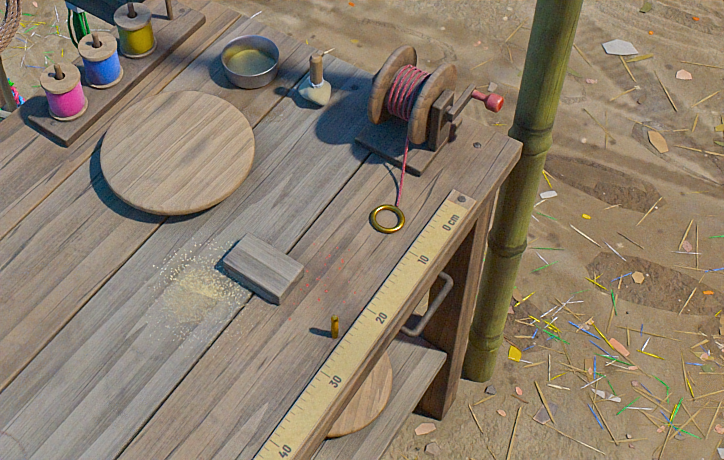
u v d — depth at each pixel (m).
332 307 1.145
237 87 1.433
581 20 2.575
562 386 1.841
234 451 1.030
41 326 1.169
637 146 2.244
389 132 1.319
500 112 2.366
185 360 1.115
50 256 1.244
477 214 1.243
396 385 1.604
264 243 1.195
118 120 1.356
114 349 1.136
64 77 1.380
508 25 2.592
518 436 1.780
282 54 1.475
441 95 1.240
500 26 2.592
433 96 1.230
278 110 1.391
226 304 1.164
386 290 1.148
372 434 1.548
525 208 1.456
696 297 1.947
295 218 1.247
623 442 1.752
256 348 1.117
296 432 1.032
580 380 1.846
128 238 1.251
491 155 1.288
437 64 2.510
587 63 2.456
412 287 1.147
